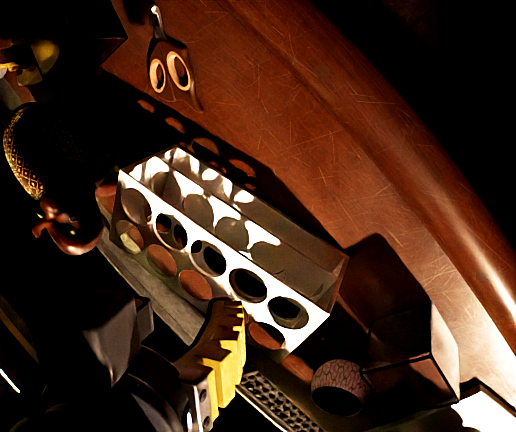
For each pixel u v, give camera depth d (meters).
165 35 0.314
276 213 0.343
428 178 0.245
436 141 0.245
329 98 0.258
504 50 0.921
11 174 1.832
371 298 0.344
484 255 0.248
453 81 1.051
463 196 0.243
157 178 0.364
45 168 0.311
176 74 0.326
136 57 0.340
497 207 1.156
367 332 0.366
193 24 0.296
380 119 0.243
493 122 1.042
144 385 0.087
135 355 0.092
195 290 0.464
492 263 0.247
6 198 1.735
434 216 0.257
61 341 0.073
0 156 1.833
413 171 0.249
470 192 0.245
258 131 0.318
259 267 0.271
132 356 0.090
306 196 0.326
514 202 1.115
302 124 0.297
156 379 0.093
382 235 0.308
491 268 0.249
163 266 0.473
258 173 0.339
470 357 0.318
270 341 0.444
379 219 0.303
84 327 0.072
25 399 1.662
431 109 1.130
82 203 0.337
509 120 1.010
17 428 0.061
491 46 0.937
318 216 0.330
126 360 0.085
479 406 0.323
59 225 0.331
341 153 0.292
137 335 0.095
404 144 0.243
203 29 0.295
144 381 0.088
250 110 0.312
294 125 0.300
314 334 0.403
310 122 0.292
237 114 0.320
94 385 0.074
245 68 0.296
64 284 1.986
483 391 0.316
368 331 0.365
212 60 0.305
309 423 0.522
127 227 0.366
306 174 0.316
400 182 0.262
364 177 0.292
